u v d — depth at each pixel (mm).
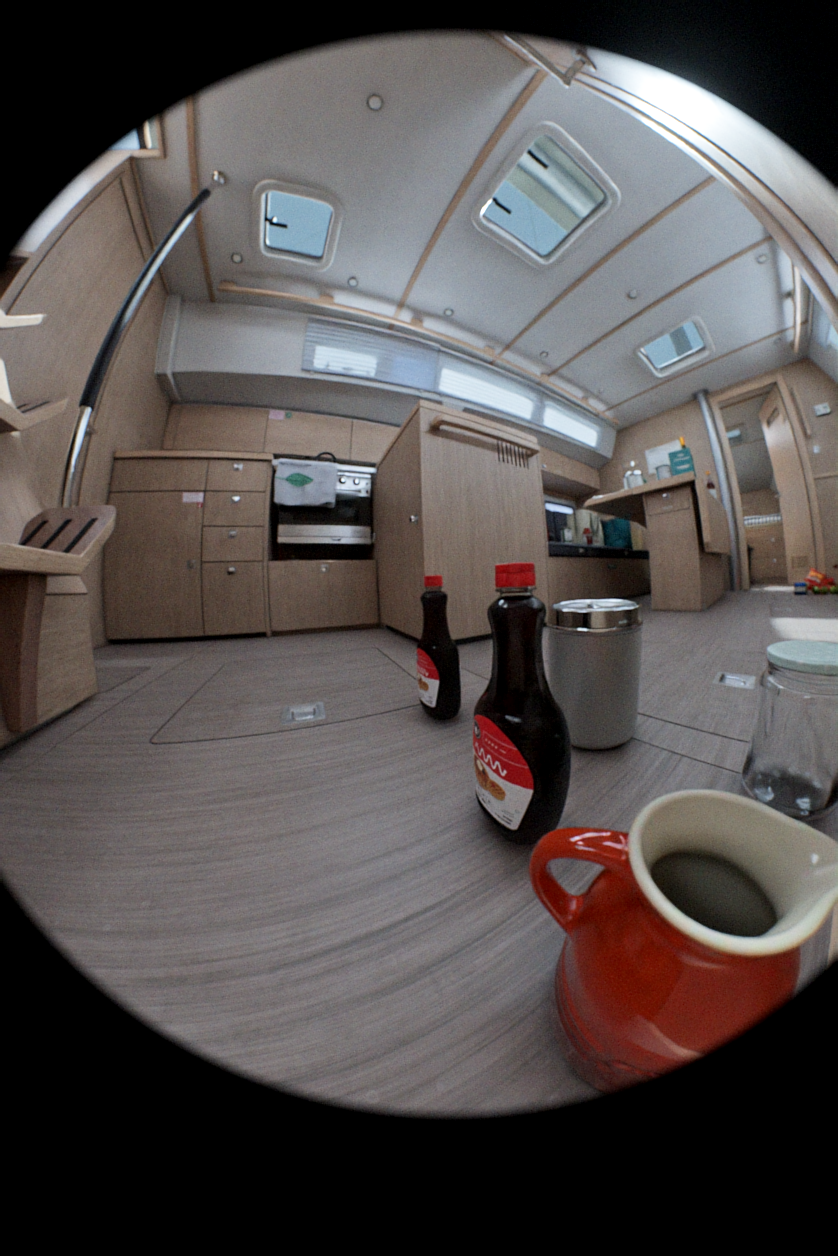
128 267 428
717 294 880
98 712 281
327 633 1259
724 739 238
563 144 386
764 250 504
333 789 245
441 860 162
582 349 1611
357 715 433
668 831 67
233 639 1057
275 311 1119
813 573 1094
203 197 348
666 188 447
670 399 2030
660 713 343
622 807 191
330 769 280
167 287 714
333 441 1726
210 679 545
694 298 967
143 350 750
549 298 1209
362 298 1181
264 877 125
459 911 117
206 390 1207
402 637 1138
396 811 219
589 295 1145
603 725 283
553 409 2245
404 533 1042
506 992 62
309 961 73
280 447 1543
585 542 1910
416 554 939
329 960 77
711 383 1671
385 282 1095
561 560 1620
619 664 283
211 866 120
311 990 57
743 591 1725
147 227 388
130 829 119
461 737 361
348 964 76
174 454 901
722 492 1809
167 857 111
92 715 266
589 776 246
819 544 1194
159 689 437
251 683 550
